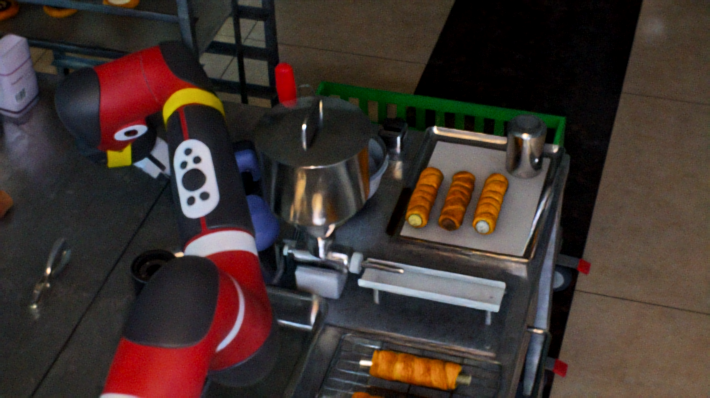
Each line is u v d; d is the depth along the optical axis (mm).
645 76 3997
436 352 1963
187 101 1606
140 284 2009
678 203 3530
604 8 4305
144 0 2852
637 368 3073
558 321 3199
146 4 2839
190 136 1584
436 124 3063
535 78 4005
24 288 2124
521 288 2092
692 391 3013
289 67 1969
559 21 4252
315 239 1998
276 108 1923
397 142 2342
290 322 2034
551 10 4305
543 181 2293
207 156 1570
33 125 2471
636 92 3933
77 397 1939
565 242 3421
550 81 3990
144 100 1660
